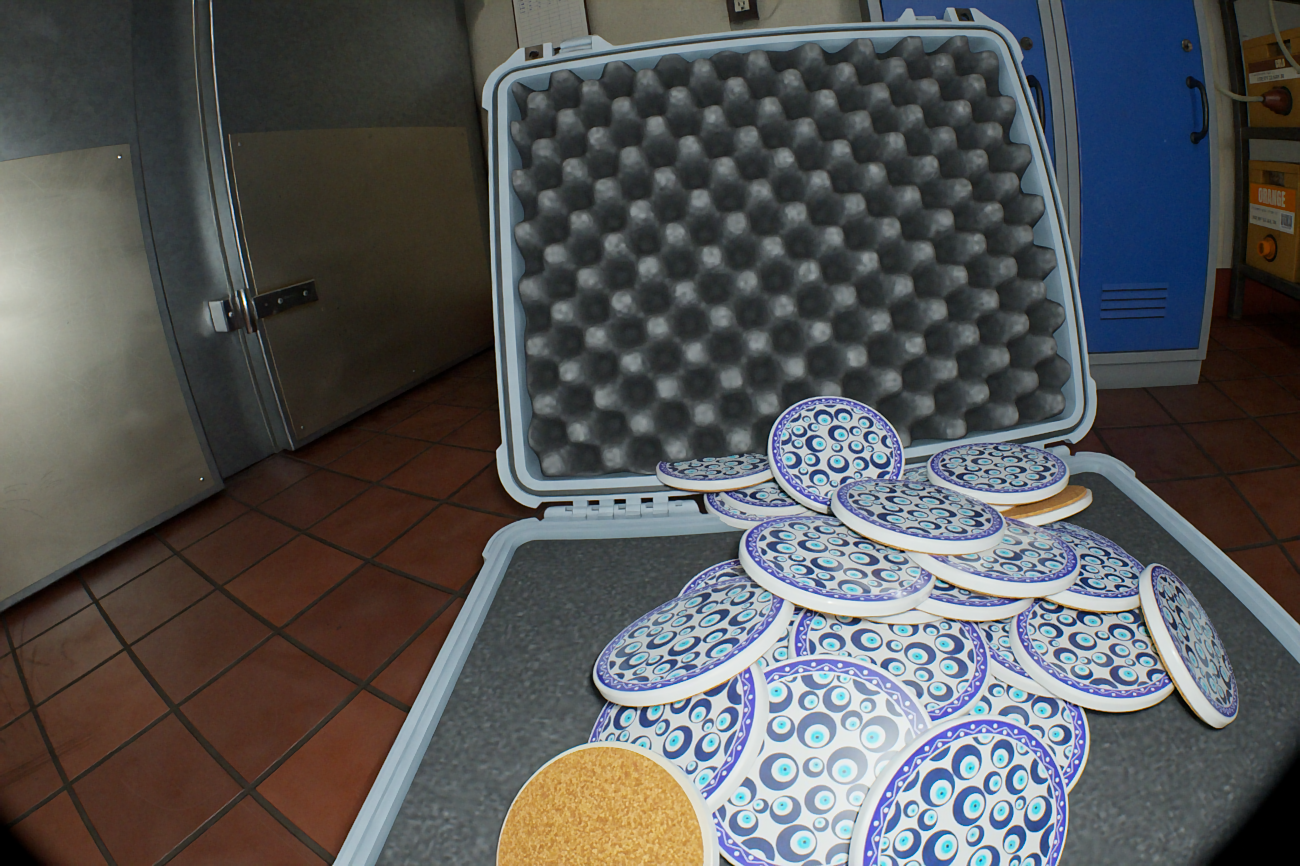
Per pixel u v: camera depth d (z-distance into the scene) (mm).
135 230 661
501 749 221
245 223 852
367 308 1117
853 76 440
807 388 429
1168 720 134
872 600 198
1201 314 618
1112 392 714
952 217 409
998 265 403
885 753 152
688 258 462
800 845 136
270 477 854
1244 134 720
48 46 490
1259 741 88
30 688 297
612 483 427
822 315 431
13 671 308
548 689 261
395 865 150
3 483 435
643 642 234
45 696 296
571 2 1344
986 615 195
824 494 339
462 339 1397
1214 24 722
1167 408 616
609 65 473
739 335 437
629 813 150
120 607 476
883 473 344
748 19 1193
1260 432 464
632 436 434
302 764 316
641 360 435
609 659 230
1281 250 644
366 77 1102
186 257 803
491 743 225
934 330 423
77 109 553
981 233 407
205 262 839
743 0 1164
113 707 320
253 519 714
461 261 1402
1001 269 400
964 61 446
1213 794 83
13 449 458
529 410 464
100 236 606
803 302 449
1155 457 522
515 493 437
